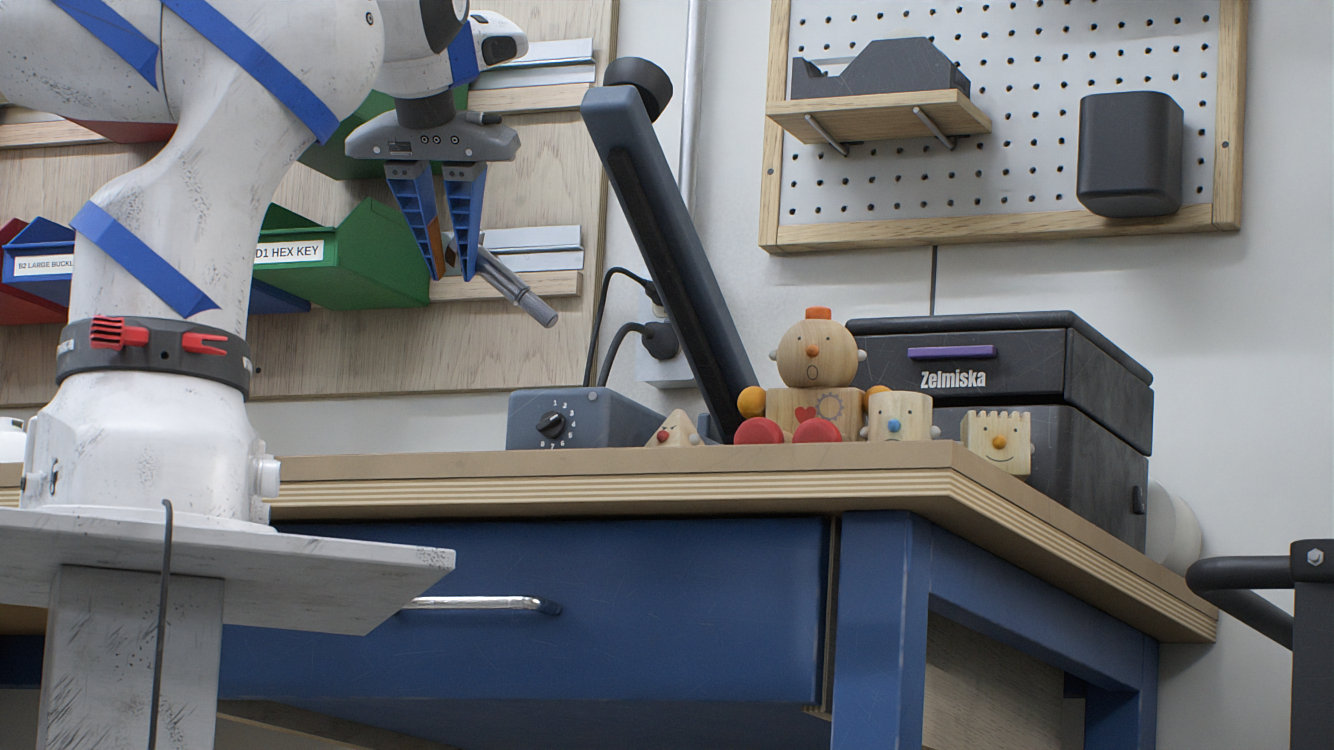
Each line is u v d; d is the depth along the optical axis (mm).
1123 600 2689
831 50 3119
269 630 2524
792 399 2487
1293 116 2955
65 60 2110
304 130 2122
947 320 2640
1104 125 2909
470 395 3245
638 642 2399
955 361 2632
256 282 3202
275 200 3348
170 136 3377
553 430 2481
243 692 2525
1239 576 2398
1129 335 2984
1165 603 2757
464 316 3239
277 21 2094
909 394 2416
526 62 3242
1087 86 3011
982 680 2664
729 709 2519
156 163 2088
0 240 3273
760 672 2357
